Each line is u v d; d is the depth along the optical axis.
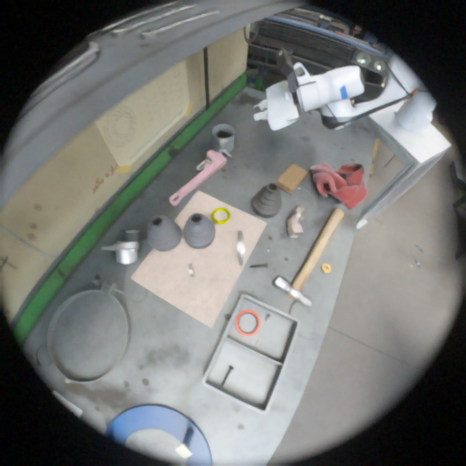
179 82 0.522
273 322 0.478
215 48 0.577
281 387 0.419
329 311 0.497
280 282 0.495
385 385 1.120
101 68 0.160
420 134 0.809
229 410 0.396
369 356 1.206
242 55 0.735
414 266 1.499
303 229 0.598
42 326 0.443
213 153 0.688
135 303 0.487
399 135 0.796
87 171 0.408
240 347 0.451
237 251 0.555
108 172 0.461
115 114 0.402
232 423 0.384
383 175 1.922
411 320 1.310
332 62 1.548
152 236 0.501
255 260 0.549
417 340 1.245
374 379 1.141
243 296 0.477
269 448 0.361
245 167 0.697
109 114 0.390
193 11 0.251
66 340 0.436
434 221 1.708
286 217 0.614
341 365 1.183
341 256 0.565
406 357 1.196
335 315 1.322
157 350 0.443
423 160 0.736
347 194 0.598
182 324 0.471
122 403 0.388
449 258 1.542
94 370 0.413
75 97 0.140
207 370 0.406
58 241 0.413
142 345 0.446
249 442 0.367
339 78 0.500
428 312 1.334
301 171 0.668
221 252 0.551
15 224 0.309
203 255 0.545
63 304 0.458
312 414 1.057
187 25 0.215
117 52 0.177
